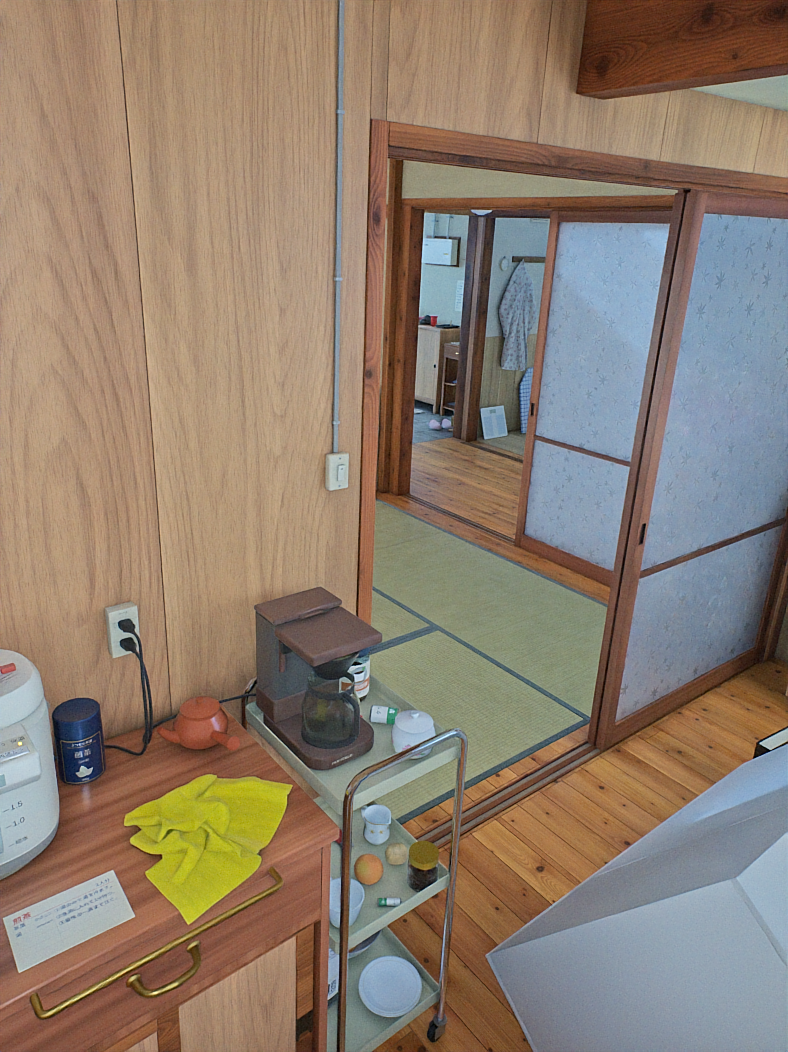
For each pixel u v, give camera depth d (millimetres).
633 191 3546
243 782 1328
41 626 1325
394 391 5181
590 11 1652
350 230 1465
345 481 1616
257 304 1392
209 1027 1276
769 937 1165
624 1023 1435
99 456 1297
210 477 1439
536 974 1606
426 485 5633
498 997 1876
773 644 3433
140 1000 1127
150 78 1175
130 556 1387
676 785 2627
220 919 1107
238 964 1237
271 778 1374
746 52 1426
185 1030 1243
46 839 1184
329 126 1376
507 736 2837
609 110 1796
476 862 2265
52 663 1358
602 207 3706
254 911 1220
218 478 1450
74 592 1343
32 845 1159
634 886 1547
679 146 1991
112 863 1183
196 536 1458
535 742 2811
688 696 3089
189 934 1080
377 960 1813
